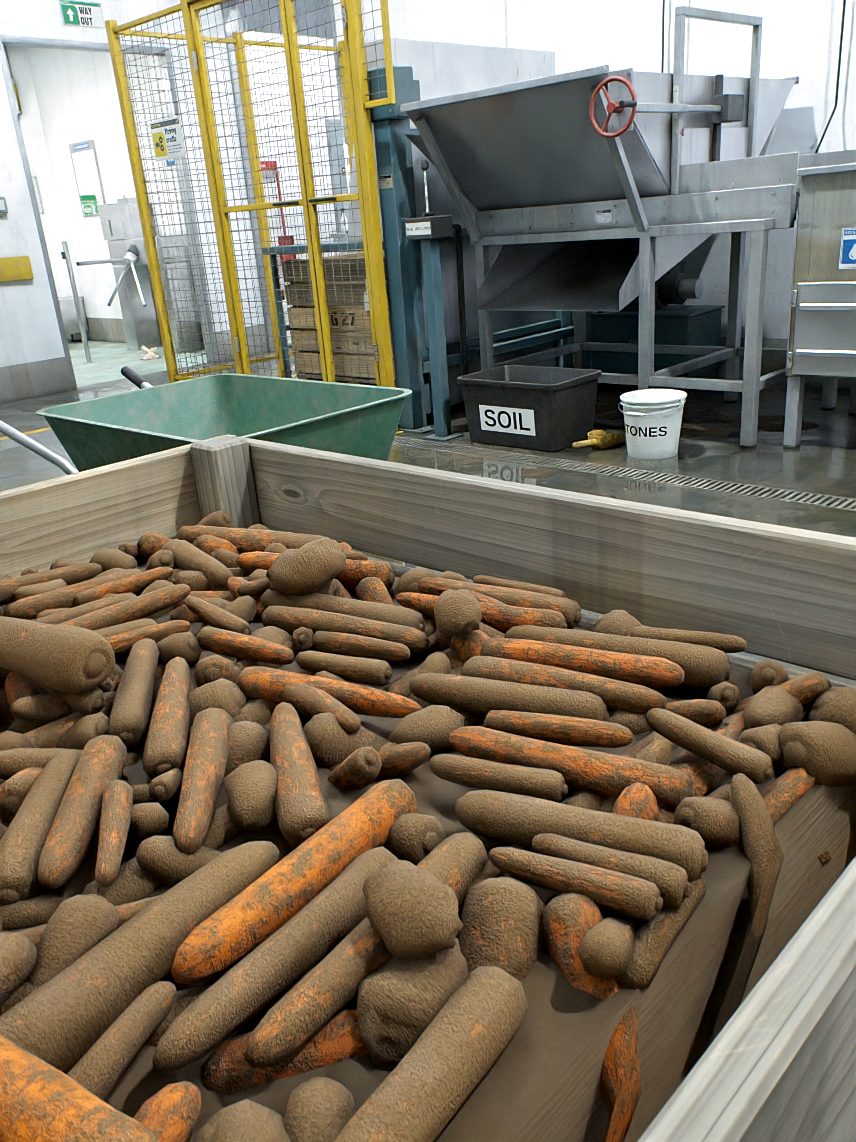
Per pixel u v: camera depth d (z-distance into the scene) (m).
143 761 0.642
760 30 4.074
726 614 0.815
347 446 2.159
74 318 9.893
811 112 4.567
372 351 5.025
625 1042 0.441
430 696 0.695
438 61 4.505
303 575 0.869
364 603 0.848
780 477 3.482
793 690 0.660
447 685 0.689
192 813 0.564
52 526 1.118
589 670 0.711
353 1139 0.359
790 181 3.568
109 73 8.373
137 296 8.819
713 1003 0.527
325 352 4.849
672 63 4.949
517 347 5.135
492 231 4.532
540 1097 0.402
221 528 1.100
